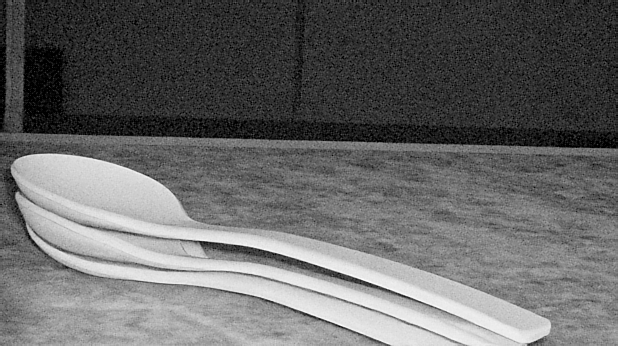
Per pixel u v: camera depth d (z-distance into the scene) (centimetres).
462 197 64.6
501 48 388.0
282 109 382.2
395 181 66.5
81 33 369.4
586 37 391.1
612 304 51.8
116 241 48.4
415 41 383.8
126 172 53.3
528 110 393.1
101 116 351.9
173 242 51.2
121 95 374.5
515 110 392.5
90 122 344.9
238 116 380.7
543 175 69.6
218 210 59.9
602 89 395.2
